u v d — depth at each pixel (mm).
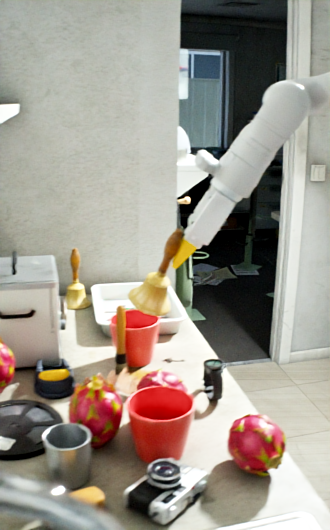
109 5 1377
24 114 1409
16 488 266
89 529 278
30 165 1451
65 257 1545
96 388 843
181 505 719
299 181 2820
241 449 783
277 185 5908
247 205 5996
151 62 1448
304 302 3053
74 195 1502
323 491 2021
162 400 891
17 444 851
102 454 856
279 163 5989
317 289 3050
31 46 1362
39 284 1075
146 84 1463
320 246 2978
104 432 832
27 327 1095
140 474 809
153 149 1518
